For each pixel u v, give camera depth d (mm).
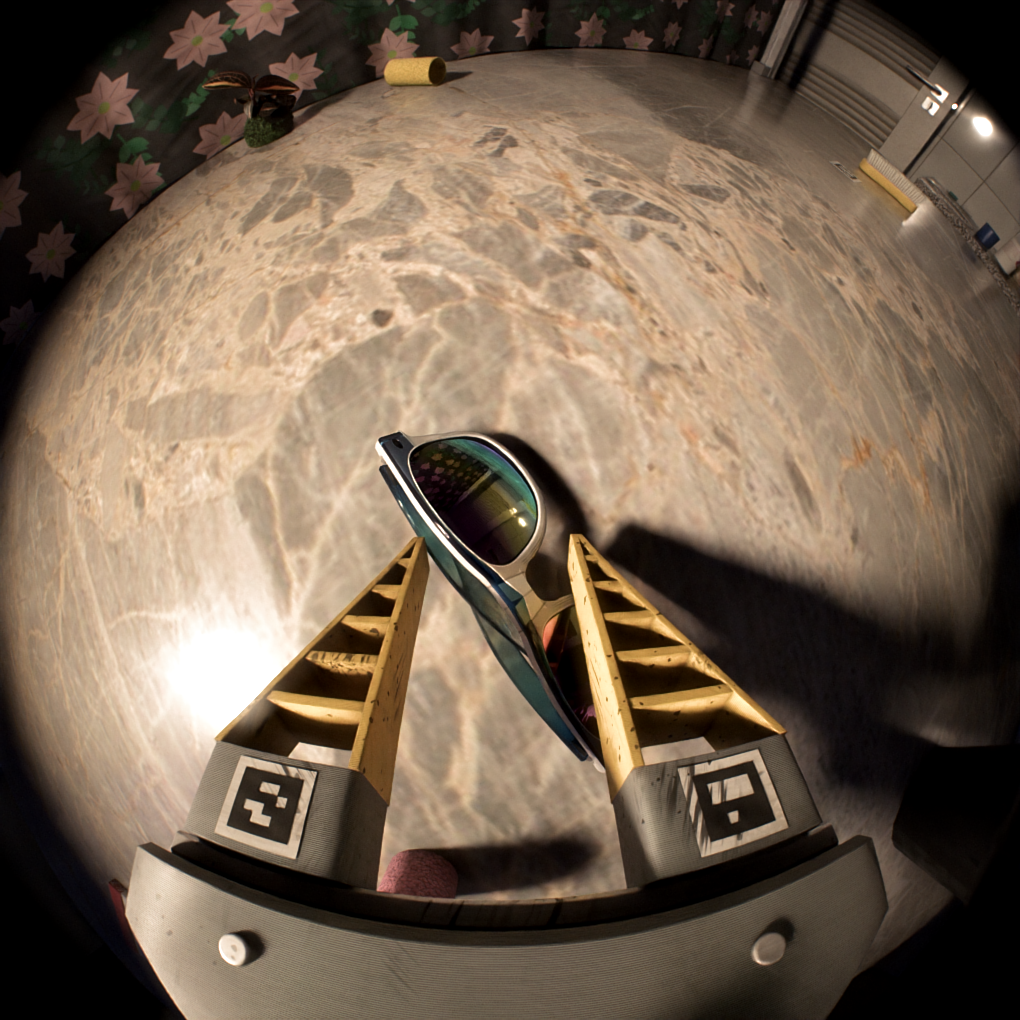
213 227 204
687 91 299
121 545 149
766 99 345
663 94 284
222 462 161
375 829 59
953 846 65
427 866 116
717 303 191
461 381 173
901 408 187
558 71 288
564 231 199
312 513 158
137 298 189
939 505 173
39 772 100
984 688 143
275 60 179
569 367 176
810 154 283
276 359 174
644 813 52
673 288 192
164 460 160
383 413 168
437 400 170
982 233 333
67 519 149
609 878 126
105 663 133
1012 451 196
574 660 122
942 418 190
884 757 137
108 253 209
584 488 164
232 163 232
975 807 67
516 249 193
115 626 139
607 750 78
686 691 75
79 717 122
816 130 331
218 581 149
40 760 104
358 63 244
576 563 122
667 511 163
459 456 140
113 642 137
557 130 235
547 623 123
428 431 167
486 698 145
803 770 138
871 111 417
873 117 427
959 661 149
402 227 197
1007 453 194
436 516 120
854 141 365
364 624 95
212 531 154
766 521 164
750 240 210
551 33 304
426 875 110
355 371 173
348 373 173
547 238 196
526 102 251
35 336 187
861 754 138
